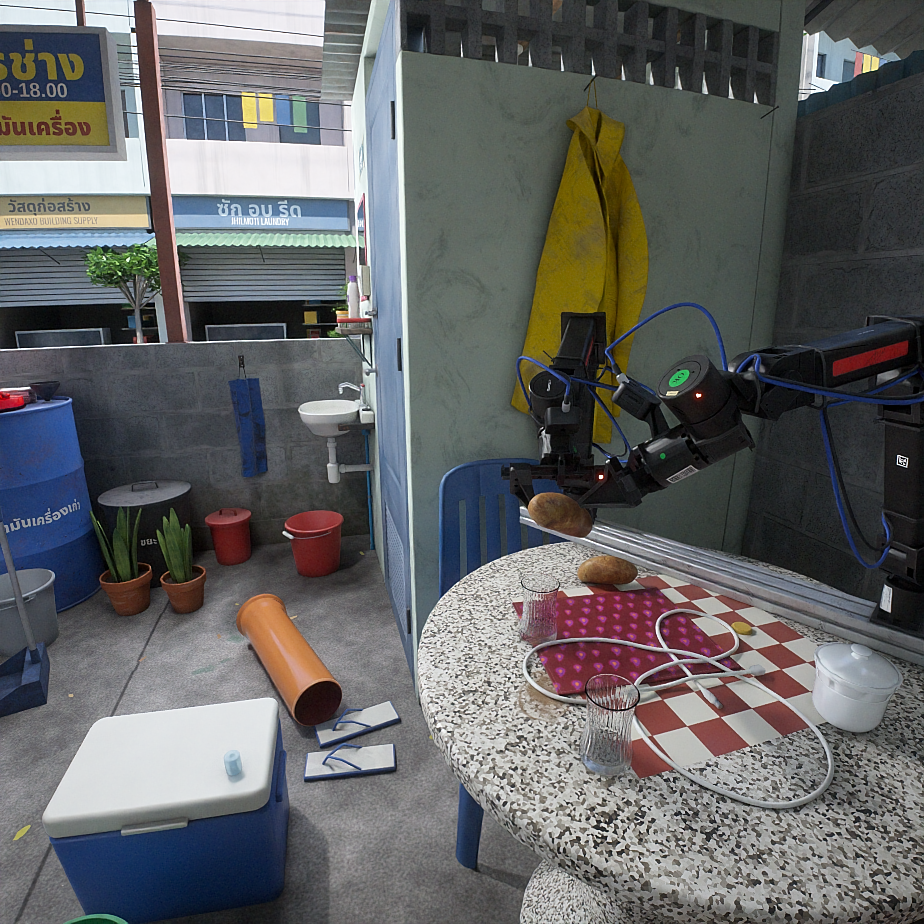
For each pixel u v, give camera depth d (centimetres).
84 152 216.4
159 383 250.7
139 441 254.9
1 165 904.6
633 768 56.1
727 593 90.9
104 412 247.3
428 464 144.9
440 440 144.1
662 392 54.3
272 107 1018.1
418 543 150.3
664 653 75.4
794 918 40.4
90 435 248.0
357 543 287.2
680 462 57.3
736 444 54.3
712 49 139.5
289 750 147.2
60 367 237.0
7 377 232.1
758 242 154.6
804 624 82.2
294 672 157.9
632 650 76.3
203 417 260.1
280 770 113.4
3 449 191.9
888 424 65.2
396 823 125.0
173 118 1052.9
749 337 162.4
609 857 46.2
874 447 135.3
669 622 83.2
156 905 99.1
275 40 971.5
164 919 100.7
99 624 207.8
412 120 121.5
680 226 146.5
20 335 1077.1
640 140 137.0
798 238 152.2
